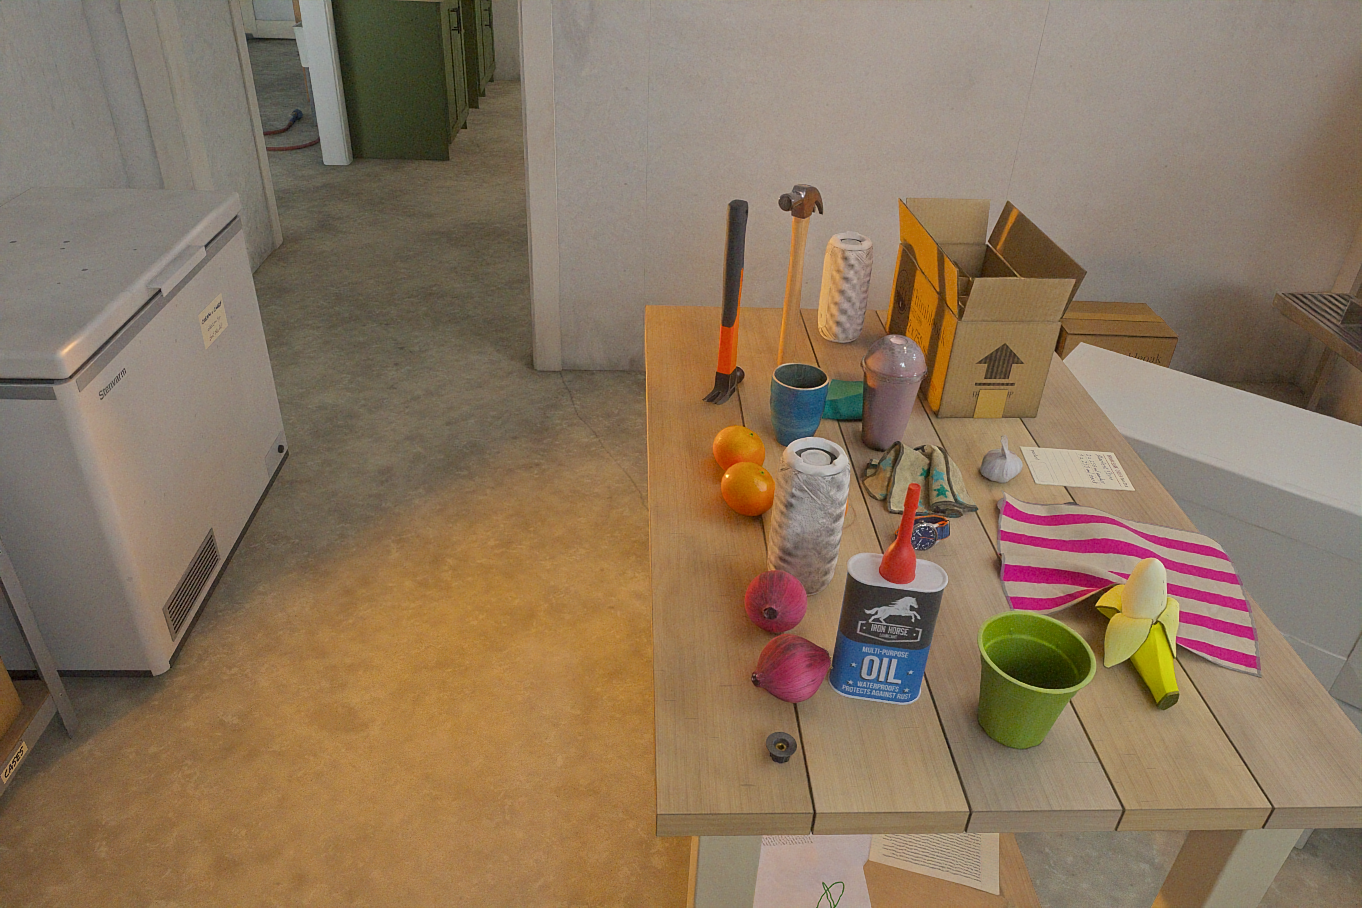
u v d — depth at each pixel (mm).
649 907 1800
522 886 1825
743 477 1322
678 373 1711
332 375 3465
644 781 2039
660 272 3385
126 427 1990
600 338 3511
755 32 2977
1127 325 3119
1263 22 3017
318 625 2392
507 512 2817
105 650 2126
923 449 1428
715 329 1869
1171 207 3330
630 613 2475
